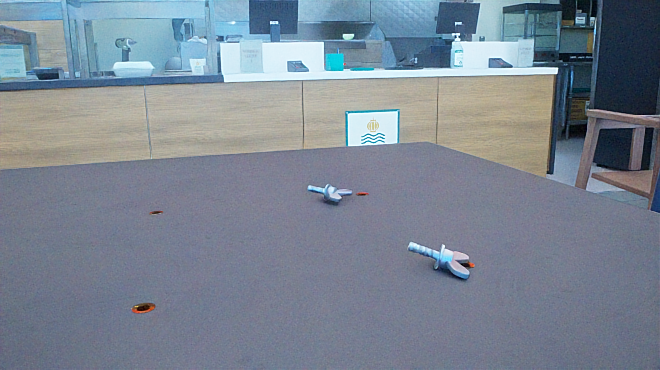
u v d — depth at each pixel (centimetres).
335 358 22.4
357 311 26.6
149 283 30.4
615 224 39.5
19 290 29.6
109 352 23.1
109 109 265.5
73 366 22.0
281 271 31.9
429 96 313.3
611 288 28.5
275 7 329.8
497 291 28.5
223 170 62.6
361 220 41.9
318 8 823.3
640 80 394.7
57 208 47.1
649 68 385.7
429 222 41.0
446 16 364.4
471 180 55.0
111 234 39.5
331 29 824.0
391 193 50.2
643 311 25.8
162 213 44.9
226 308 27.2
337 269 32.1
